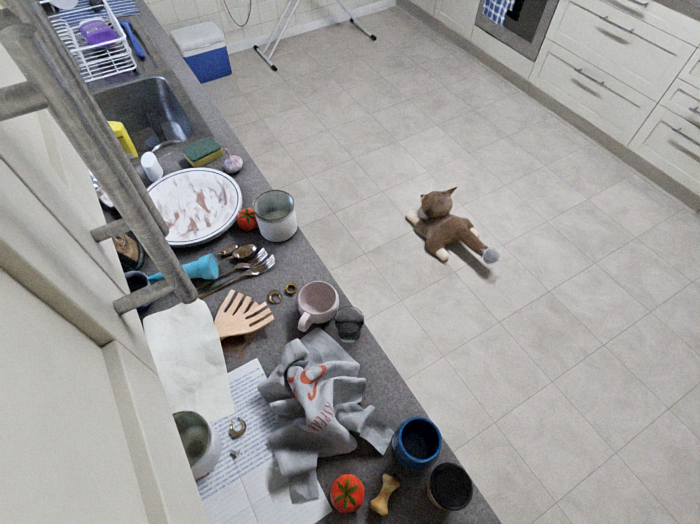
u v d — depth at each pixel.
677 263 2.085
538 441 1.600
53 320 0.171
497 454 1.573
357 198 2.333
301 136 2.641
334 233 2.187
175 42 2.744
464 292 1.982
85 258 0.227
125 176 0.179
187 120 1.313
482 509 0.687
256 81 2.992
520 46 2.680
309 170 2.462
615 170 2.472
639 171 2.423
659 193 2.365
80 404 0.158
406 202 2.317
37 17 0.171
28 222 0.172
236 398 0.789
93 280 0.222
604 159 2.528
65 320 0.182
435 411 1.663
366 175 2.439
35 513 0.106
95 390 0.178
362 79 3.012
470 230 2.019
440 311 1.923
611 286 2.005
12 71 0.307
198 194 1.073
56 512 0.114
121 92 1.393
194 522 0.194
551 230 2.205
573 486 1.512
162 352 0.802
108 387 0.193
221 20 3.011
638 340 1.844
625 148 2.437
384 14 3.583
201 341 0.820
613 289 1.996
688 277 2.037
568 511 1.467
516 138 2.638
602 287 2.002
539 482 1.519
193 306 0.893
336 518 0.678
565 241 2.163
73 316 0.185
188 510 0.194
